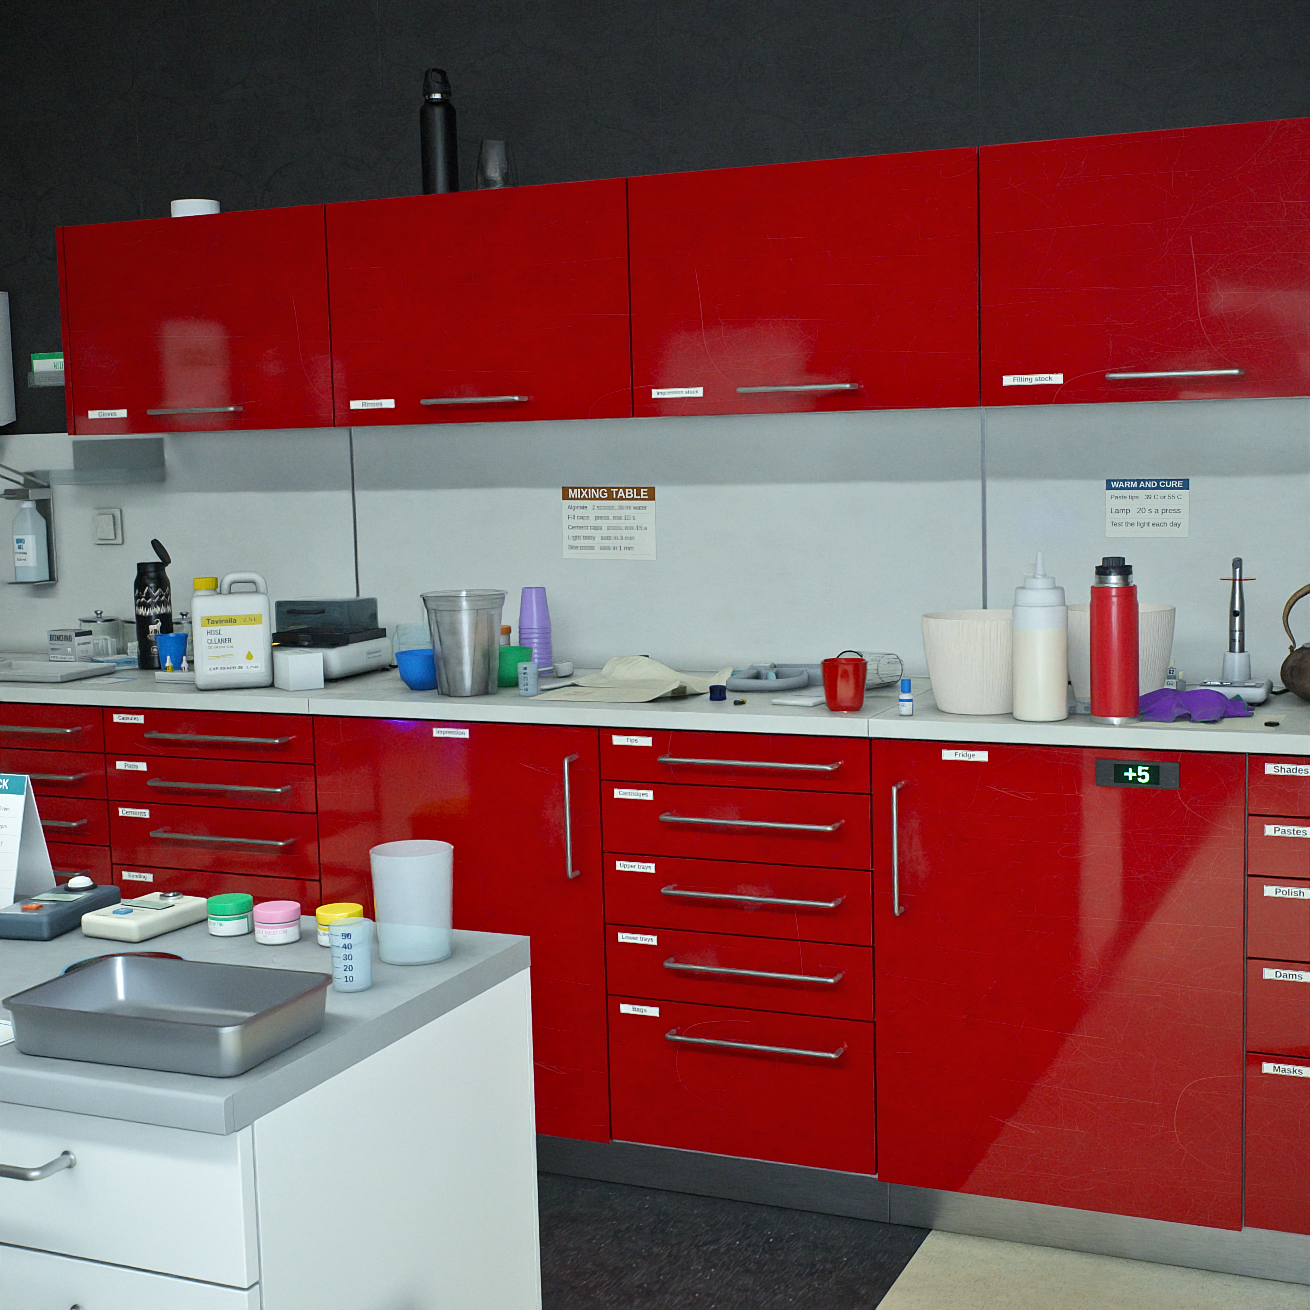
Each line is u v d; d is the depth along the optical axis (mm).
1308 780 2890
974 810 3108
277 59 4110
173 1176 1500
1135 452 3460
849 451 3679
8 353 4480
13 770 3932
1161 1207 3056
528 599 3867
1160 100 3382
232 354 3837
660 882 3355
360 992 1722
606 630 3934
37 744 3898
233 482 4271
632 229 3454
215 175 4208
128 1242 1526
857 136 3611
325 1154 1577
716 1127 3364
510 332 3578
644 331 3467
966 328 3227
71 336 3996
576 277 3510
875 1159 3251
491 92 3912
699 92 3730
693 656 3861
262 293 3792
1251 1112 2981
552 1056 3484
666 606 3873
